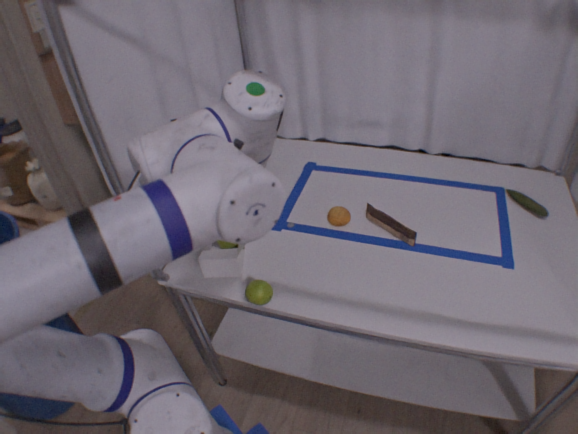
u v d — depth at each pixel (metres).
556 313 0.870
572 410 1.270
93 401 0.645
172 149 0.531
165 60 1.022
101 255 0.380
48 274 0.353
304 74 1.410
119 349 0.693
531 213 1.152
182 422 0.641
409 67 1.274
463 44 1.157
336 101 1.448
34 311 0.350
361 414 1.419
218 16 1.227
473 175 1.327
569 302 0.887
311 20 1.285
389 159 1.442
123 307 1.919
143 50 0.915
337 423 1.402
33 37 1.306
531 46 1.068
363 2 1.176
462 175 1.332
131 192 0.427
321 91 1.463
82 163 1.730
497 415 1.128
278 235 1.191
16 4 1.206
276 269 1.089
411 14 1.152
